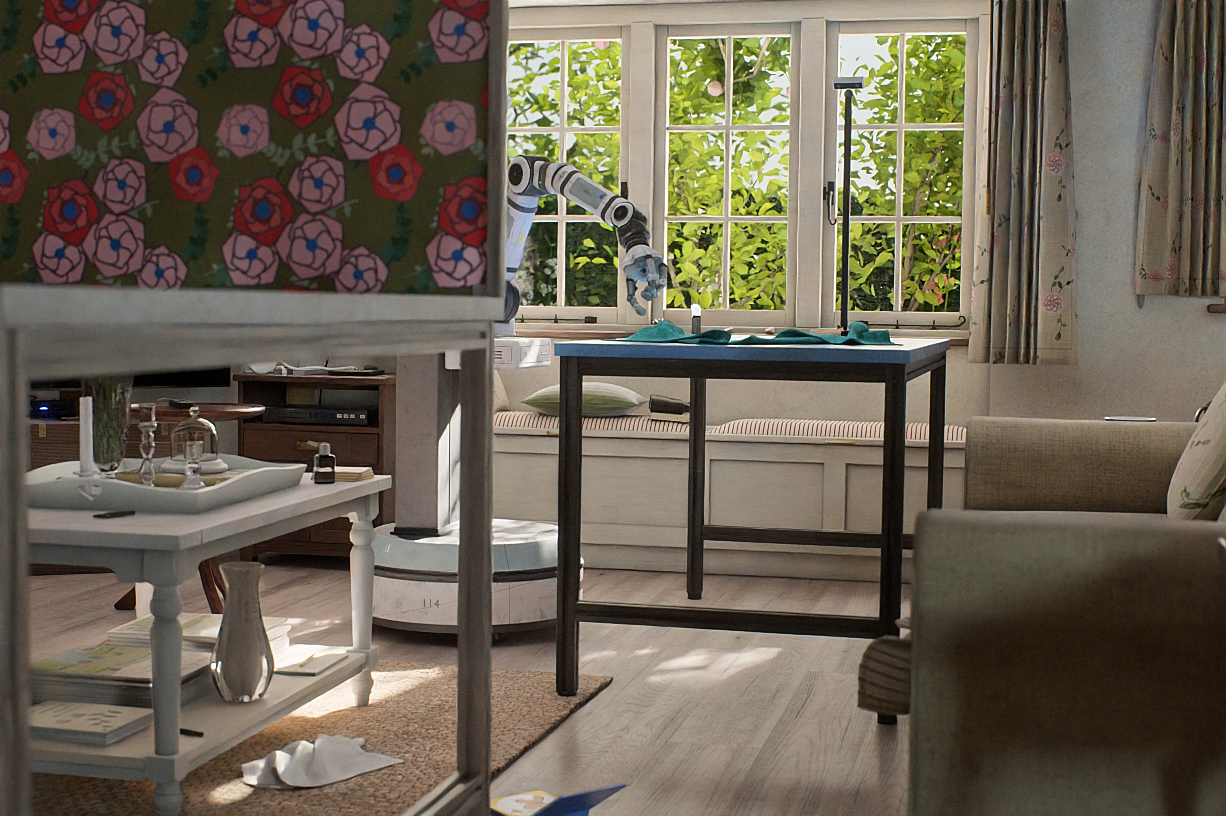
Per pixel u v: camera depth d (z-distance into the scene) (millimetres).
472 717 2392
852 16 5781
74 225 2542
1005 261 5333
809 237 5854
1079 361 5375
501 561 4382
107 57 2515
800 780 3173
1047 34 5196
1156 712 1941
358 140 2429
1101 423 3779
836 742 3456
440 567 4358
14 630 1272
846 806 3008
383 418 5508
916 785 2010
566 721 3603
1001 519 1979
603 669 4127
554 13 6018
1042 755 1973
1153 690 1940
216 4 2470
